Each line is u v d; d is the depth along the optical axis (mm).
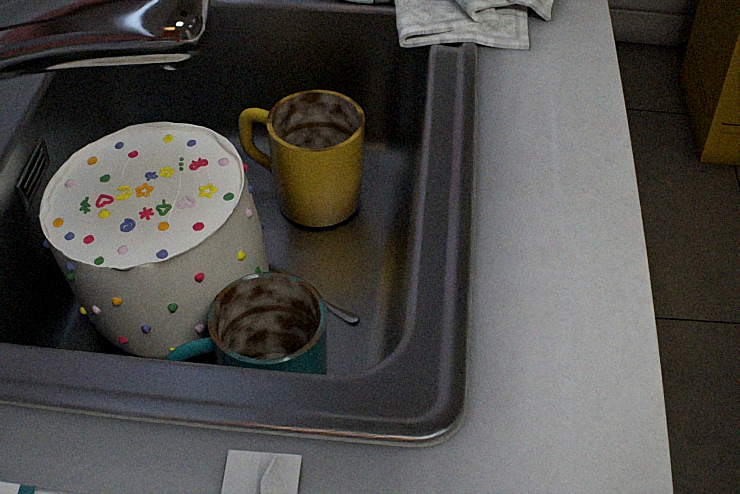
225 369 560
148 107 920
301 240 846
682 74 2172
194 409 537
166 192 717
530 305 593
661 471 510
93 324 756
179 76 892
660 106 2118
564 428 531
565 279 608
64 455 521
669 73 2205
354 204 854
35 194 743
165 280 678
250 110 837
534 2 794
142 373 558
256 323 725
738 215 1879
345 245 841
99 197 718
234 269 715
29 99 738
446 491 506
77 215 710
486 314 589
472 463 517
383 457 521
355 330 777
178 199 711
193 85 897
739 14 1742
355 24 833
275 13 834
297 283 688
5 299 700
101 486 508
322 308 669
